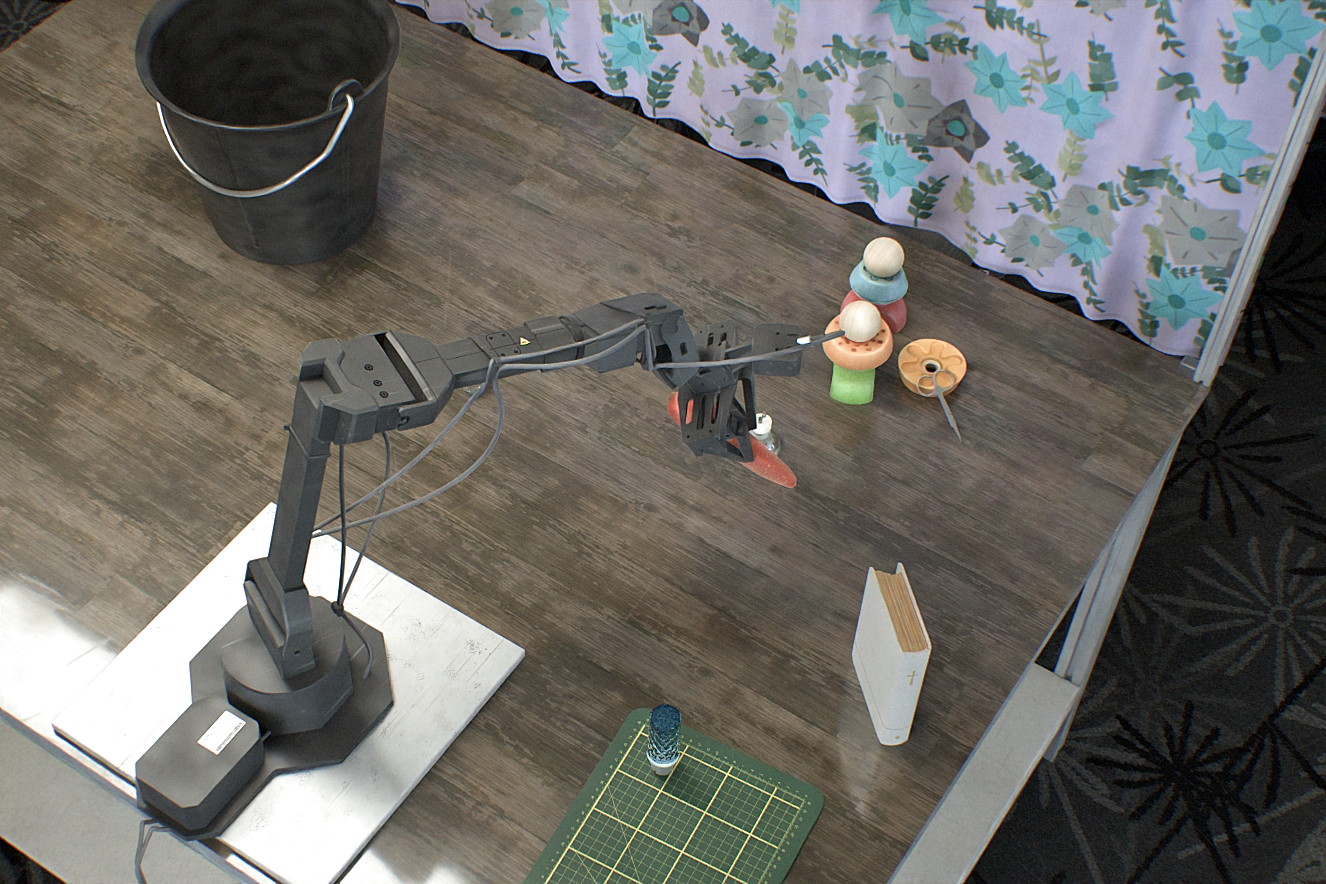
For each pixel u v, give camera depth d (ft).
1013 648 6.757
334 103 7.176
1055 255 7.672
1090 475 7.237
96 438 7.349
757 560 6.993
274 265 7.920
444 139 8.396
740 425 6.383
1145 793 9.574
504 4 8.579
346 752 6.418
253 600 6.275
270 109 8.168
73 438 7.349
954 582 6.932
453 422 6.020
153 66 7.474
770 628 6.809
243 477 7.231
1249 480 10.802
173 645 6.717
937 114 7.580
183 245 7.992
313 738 6.451
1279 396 11.187
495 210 8.121
